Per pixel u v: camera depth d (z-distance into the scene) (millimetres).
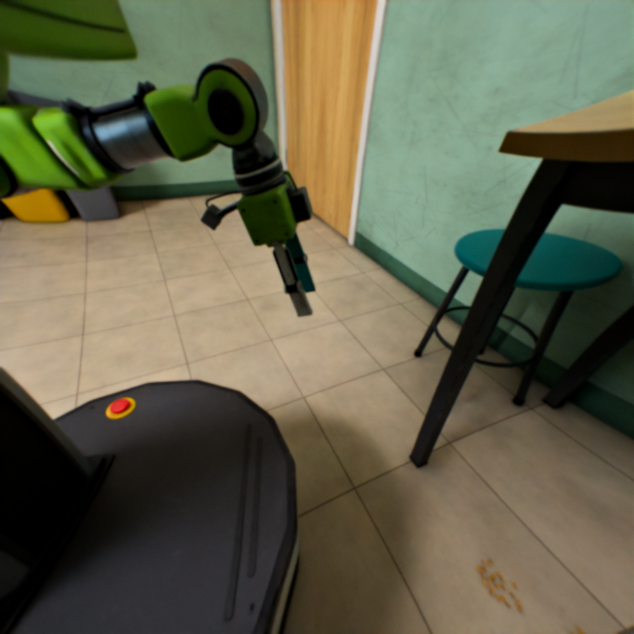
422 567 704
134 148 405
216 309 1374
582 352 975
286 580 533
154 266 1640
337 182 1882
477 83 1066
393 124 1387
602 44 867
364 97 1517
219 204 2349
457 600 678
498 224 1079
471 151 1108
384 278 1600
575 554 757
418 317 1356
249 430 632
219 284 1528
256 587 460
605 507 830
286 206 414
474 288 1216
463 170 1146
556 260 782
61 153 411
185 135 382
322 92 1810
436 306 1406
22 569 471
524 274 736
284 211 408
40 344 1192
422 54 1218
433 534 745
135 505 534
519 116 981
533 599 698
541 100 941
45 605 472
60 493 497
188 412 664
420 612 661
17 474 434
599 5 876
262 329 1276
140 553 491
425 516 770
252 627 438
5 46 181
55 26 215
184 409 670
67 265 1614
